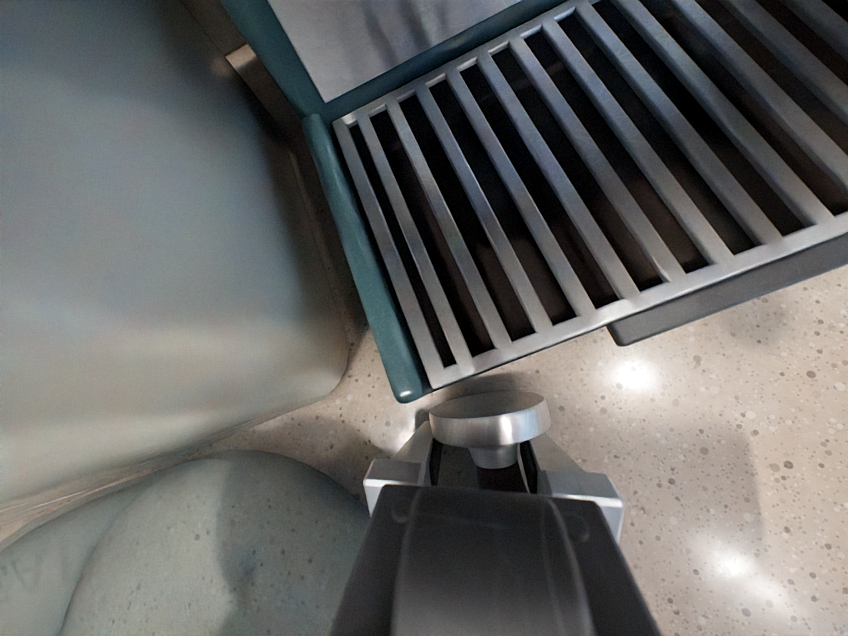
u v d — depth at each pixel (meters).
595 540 0.062
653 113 0.104
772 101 0.095
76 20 0.072
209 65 0.133
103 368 0.054
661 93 0.103
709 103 0.100
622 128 0.104
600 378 0.134
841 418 0.114
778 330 0.124
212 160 0.104
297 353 0.111
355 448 0.151
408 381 0.096
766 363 0.123
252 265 0.101
